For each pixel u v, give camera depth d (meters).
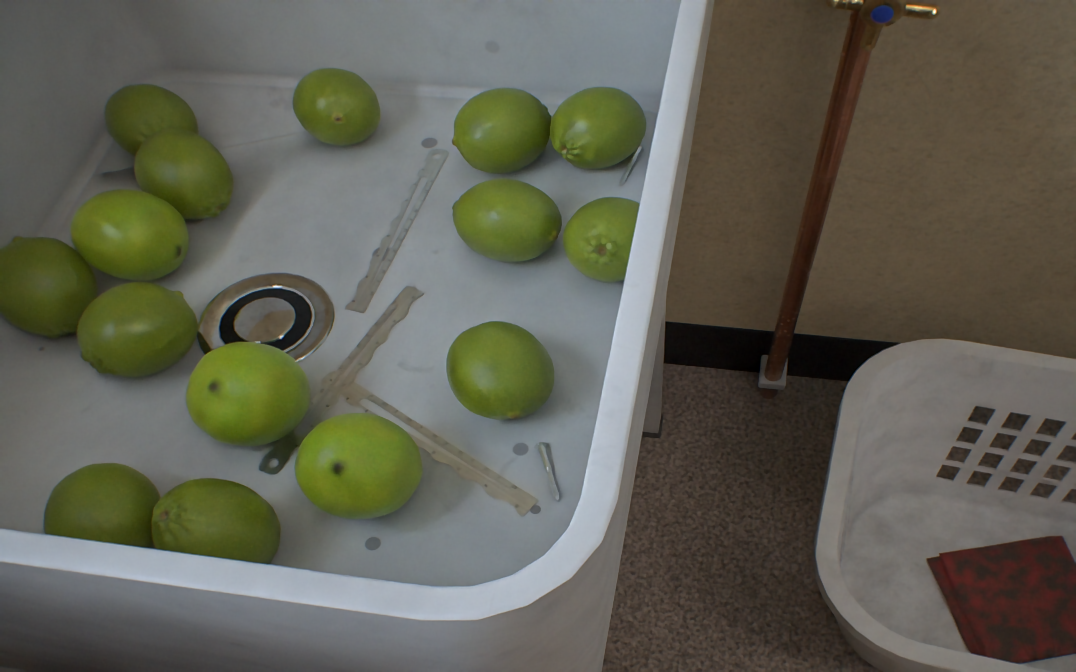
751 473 1.153
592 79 0.708
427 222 0.668
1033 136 0.815
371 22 0.696
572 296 0.626
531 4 0.661
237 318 0.629
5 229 0.649
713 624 1.057
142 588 0.214
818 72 0.791
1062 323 1.042
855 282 1.034
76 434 0.592
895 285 1.028
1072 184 0.858
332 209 0.681
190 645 0.302
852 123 0.834
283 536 0.546
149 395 0.604
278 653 0.286
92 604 0.250
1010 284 0.996
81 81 0.705
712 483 1.149
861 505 1.104
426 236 0.661
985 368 0.930
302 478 0.502
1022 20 0.718
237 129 0.732
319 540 0.543
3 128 0.639
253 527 0.497
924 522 1.102
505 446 0.569
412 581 0.527
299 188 0.694
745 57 0.789
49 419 0.599
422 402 0.589
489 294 0.631
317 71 0.673
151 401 0.602
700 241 1.013
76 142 0.706
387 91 0.743
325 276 0.648
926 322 1.079
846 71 0.734
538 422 0.576
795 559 1.092
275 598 0.201
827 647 1.036
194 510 0.483
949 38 0.742
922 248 0.967
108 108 0.675
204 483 0.497
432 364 0.604
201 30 0.727
